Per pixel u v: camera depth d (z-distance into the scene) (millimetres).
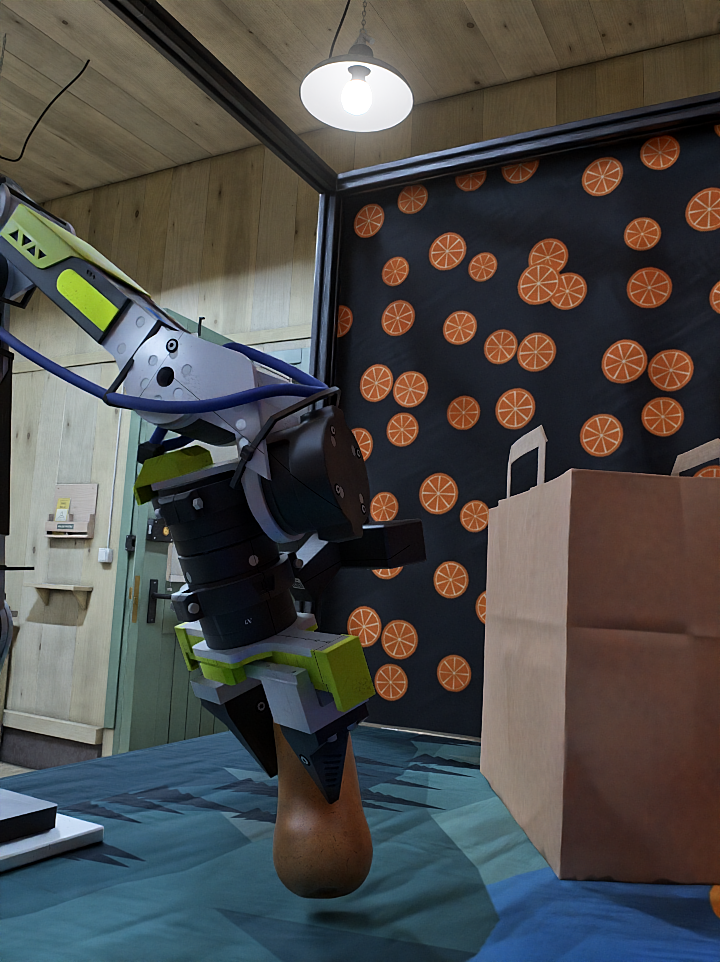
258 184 4107
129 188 4554
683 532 566
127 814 621
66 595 4317
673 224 1005
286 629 453
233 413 424
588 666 543
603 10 3019
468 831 626
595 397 1019
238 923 431
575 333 1044
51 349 4660
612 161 1050
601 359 1022
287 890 483
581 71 3368
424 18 3111
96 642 4169
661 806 526
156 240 4389
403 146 3731
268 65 3452
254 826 610
